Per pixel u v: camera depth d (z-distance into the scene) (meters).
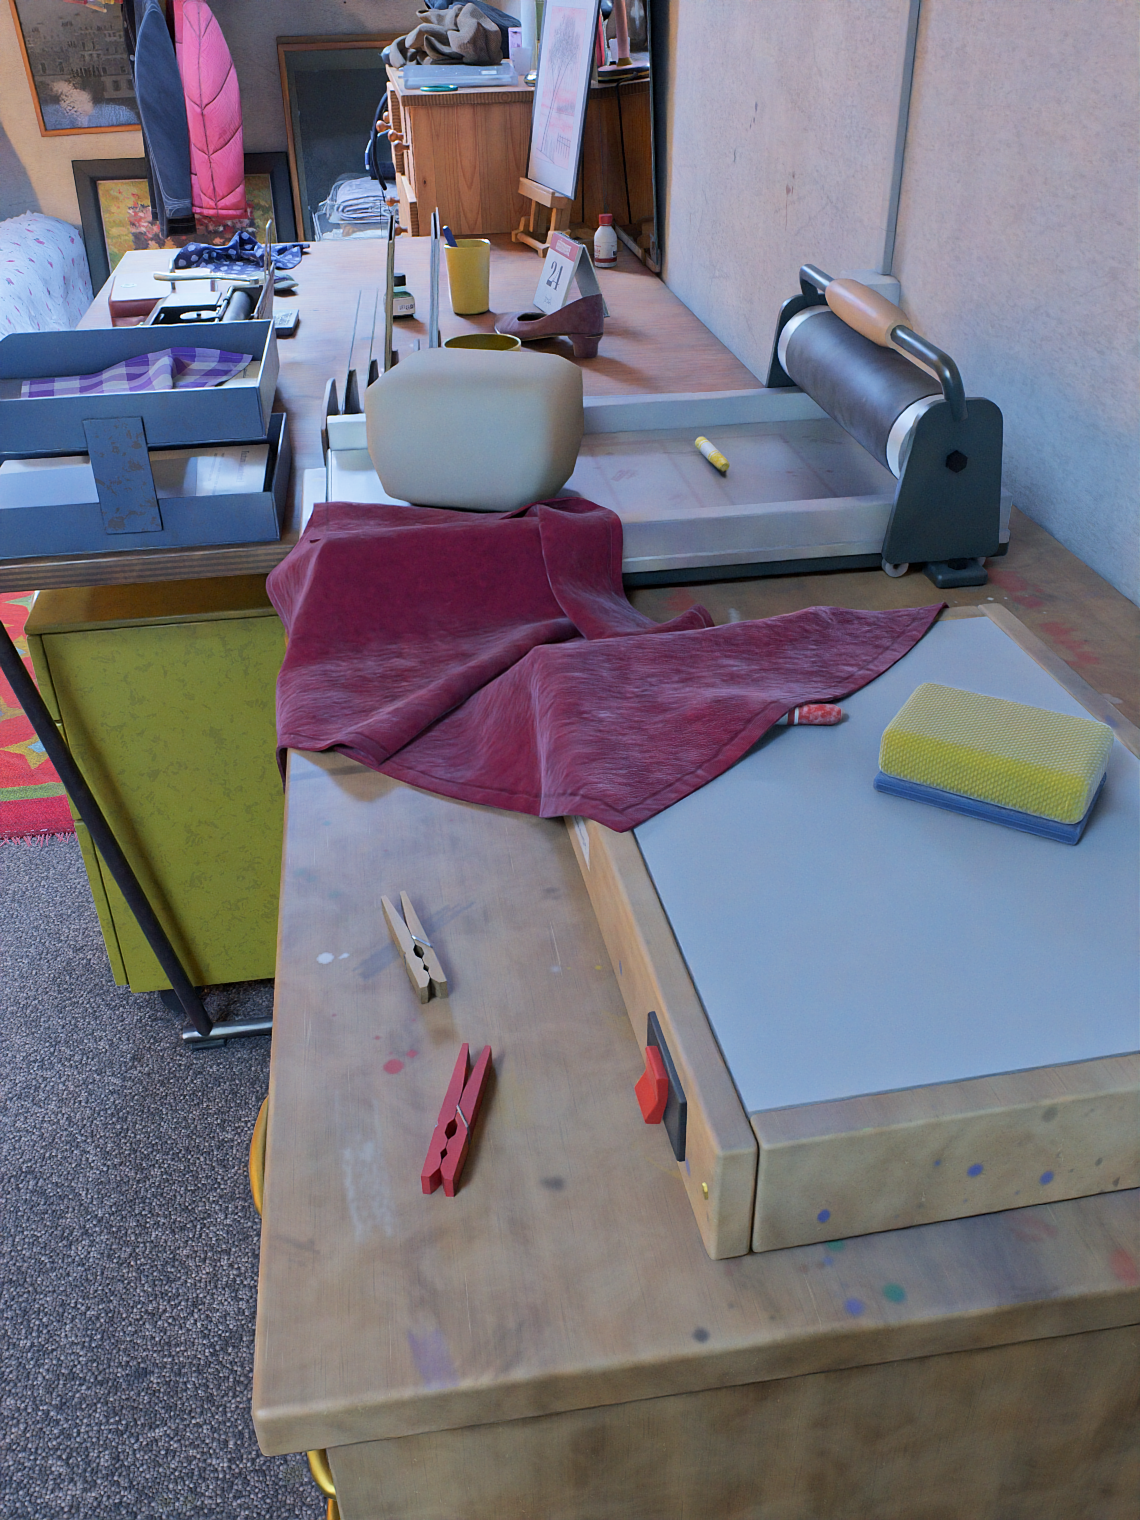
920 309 1.268
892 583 0.975
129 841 1.630
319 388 1.784
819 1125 0.453
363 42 4.641
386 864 0.690
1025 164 1.045
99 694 1.522
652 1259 0.481
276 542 1.326
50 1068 1.733
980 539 0.965
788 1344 0.455
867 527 0.965
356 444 1.161
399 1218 0.498
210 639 1.507
